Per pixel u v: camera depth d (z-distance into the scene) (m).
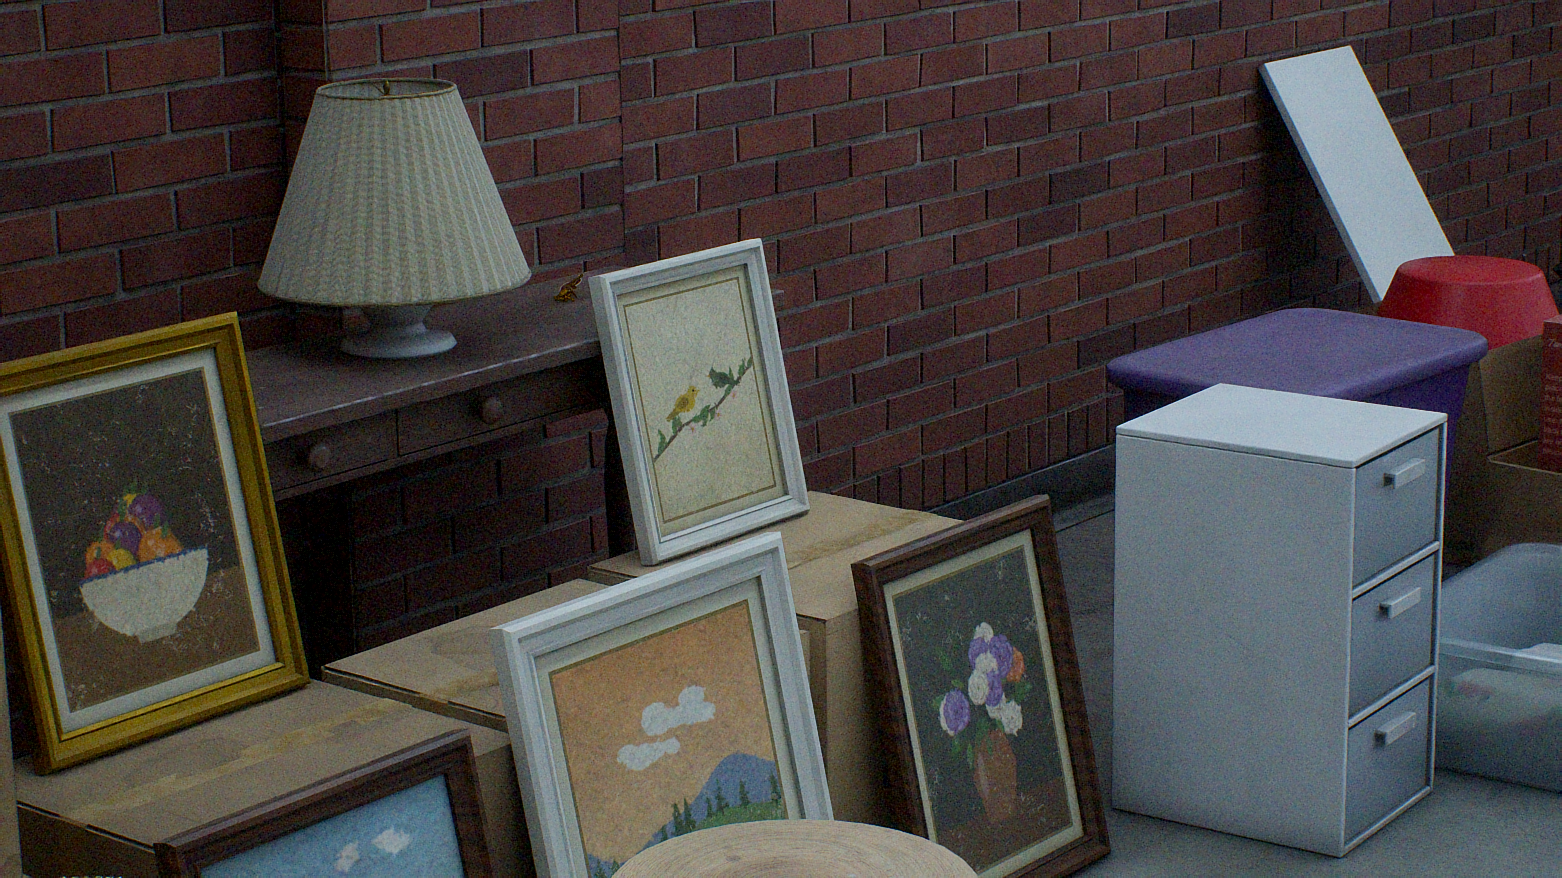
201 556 3.730
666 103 5.087
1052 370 6.073
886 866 2.787
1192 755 4.541
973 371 5.875
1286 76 6.535
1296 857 4.442
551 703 3.648
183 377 3.727
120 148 4.241
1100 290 6.167
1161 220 6.302
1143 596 4.533
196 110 4.329
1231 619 4.456
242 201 4.416
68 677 3.574
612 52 4.823
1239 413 4.564
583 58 4.775
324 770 3.541
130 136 4.244
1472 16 7.226
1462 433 5.763
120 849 3.353
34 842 3.451
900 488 5.743
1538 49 7.516
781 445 4.527
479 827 3.541
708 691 3.852
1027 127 5.892
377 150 4.066
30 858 3.462
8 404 3.537
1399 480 4.395
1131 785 4.612
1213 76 6.381
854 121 5.479
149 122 4.266
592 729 3.695
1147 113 6.217
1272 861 4.429
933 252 5.716
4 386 3.525
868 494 5.665
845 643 4.100
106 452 3.635
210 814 3.414
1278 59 6.575
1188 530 4.467
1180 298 6.402
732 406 4.464
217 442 3.760
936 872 2.771
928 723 4.187
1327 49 6.729
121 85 4.221
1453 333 5.166
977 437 5.916
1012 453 6.006
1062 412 6.128
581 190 4.818
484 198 4.145
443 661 3.918
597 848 3.688
